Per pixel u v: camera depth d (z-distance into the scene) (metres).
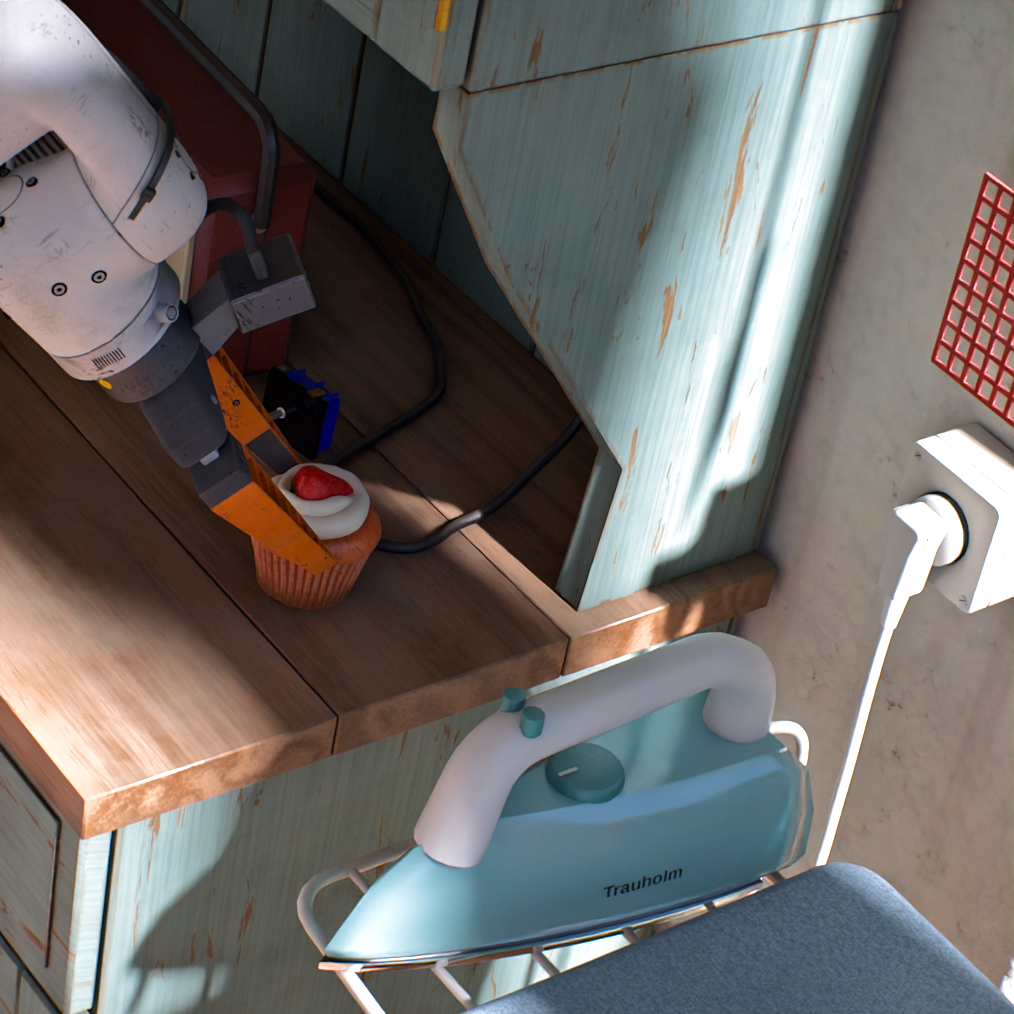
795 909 1.593
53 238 1.490
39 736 1.575
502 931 1.544
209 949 1.712
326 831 1.714
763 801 1.598
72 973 1.652
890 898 1.612
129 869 1.626
